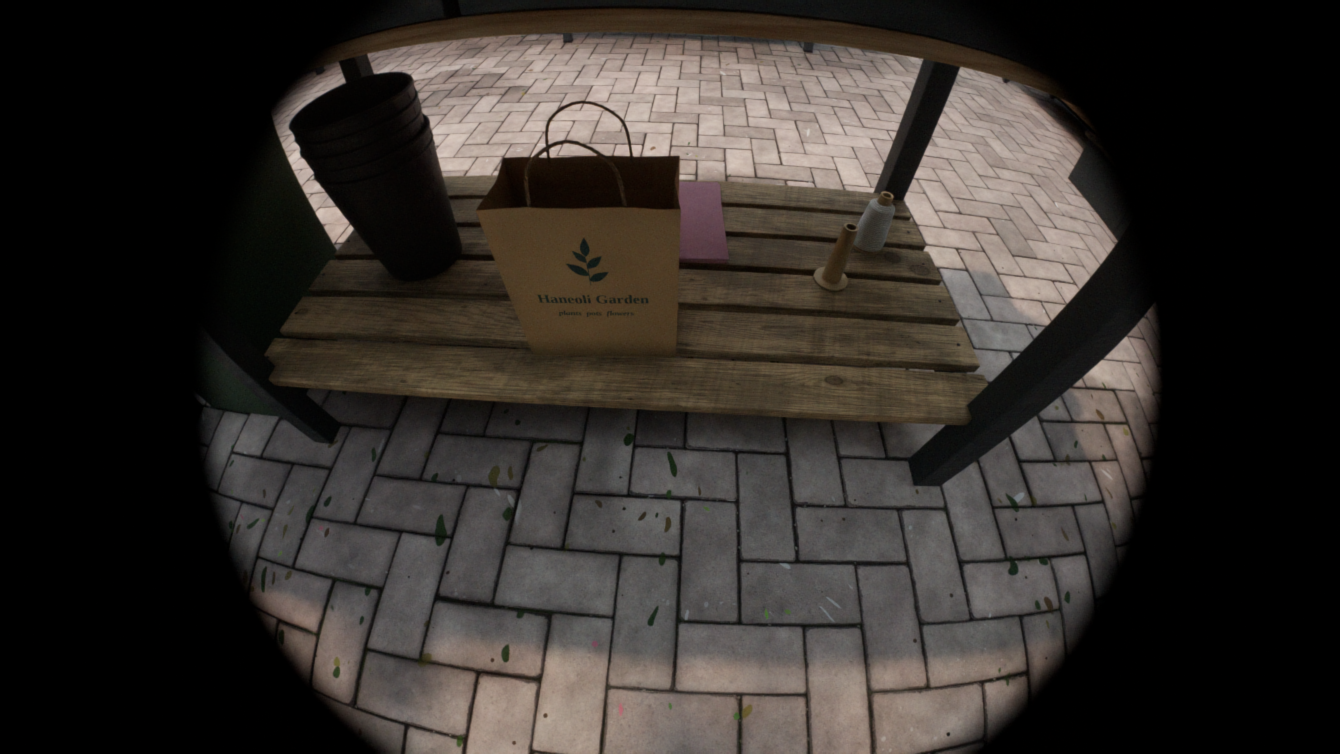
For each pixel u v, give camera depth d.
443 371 0.679
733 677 0.623
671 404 0.653
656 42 2.378
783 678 0.622
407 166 0.628
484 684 0.603
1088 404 0.930
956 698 0.592
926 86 0.782
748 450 0.853
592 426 0.875
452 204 0.957
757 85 1.980
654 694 0.608
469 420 0.877
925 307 0.789
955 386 0.683
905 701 0.596
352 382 0.662
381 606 0.659
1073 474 0.822
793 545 0.745
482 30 0.248
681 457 0.839
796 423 0.890
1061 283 1.195
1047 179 1.603
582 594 0.691
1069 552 0.723
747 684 0.617
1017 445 0.865
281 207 0.764
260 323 0.750
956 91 2.154
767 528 0.762
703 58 2.207
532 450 0.843
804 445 0.860
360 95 0.647
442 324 0.738
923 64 0.783
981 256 1.246
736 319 0.758
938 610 0.676
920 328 0.757
